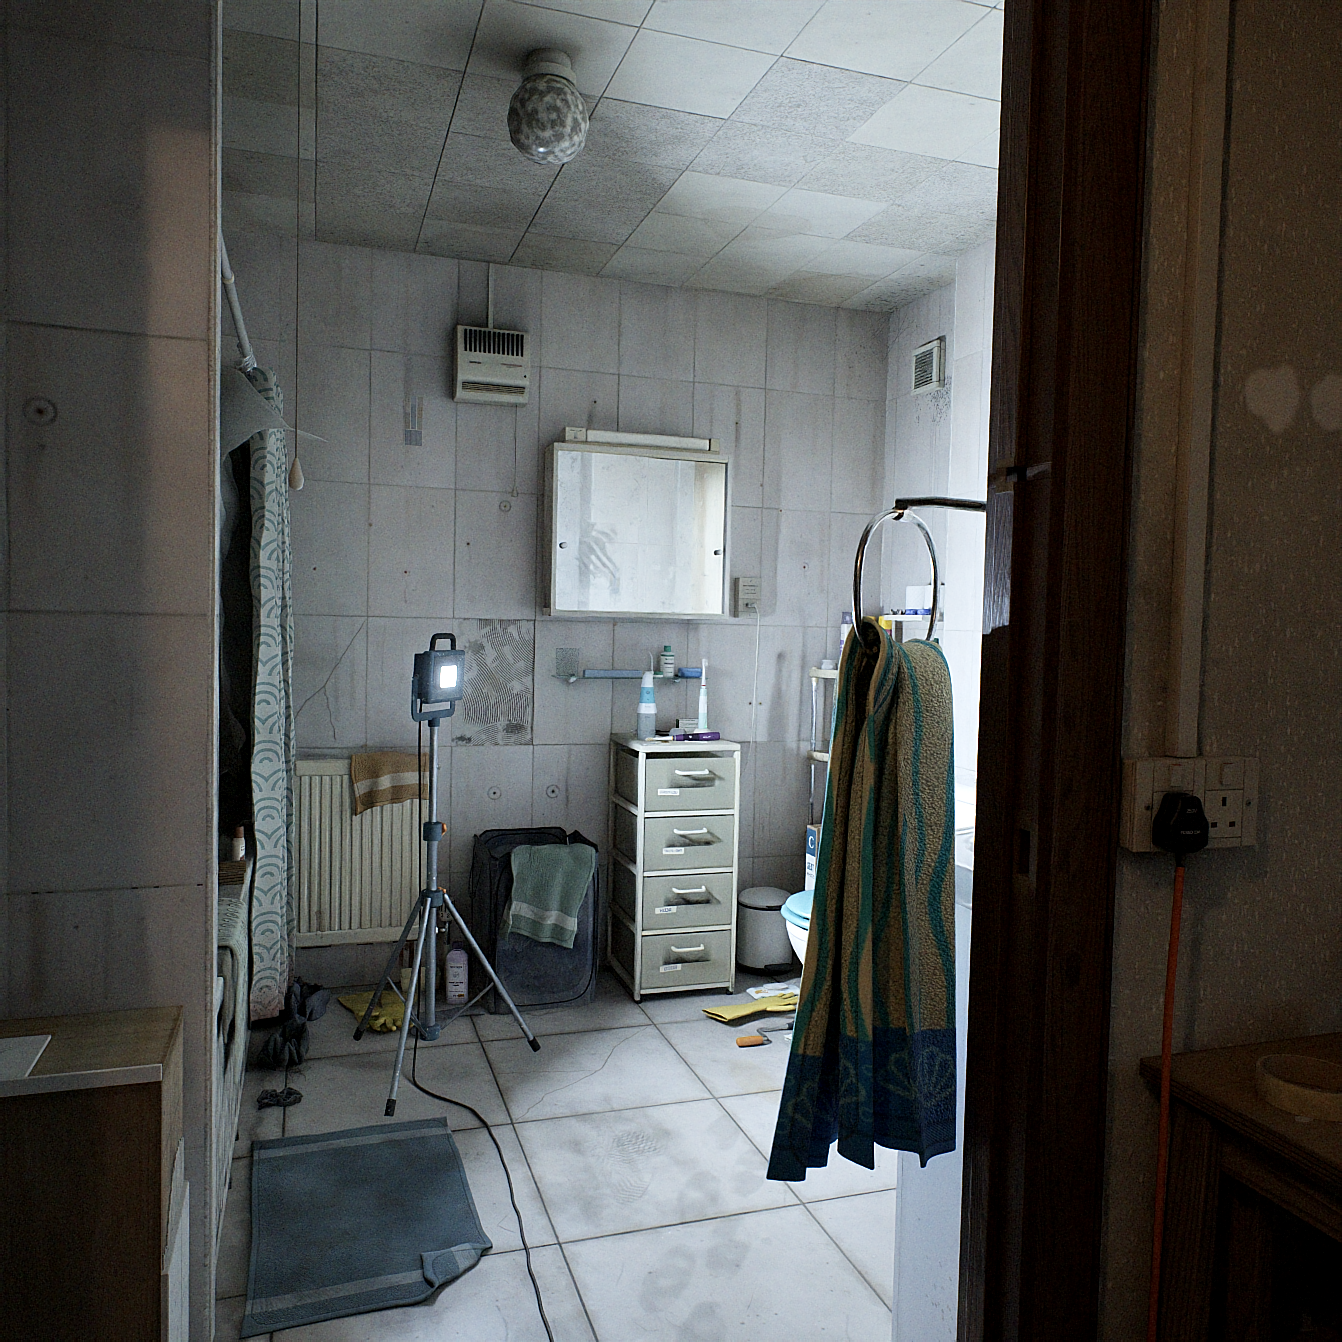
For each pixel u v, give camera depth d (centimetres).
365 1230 211.7
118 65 161.1
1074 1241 102.6
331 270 339.0
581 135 221.9
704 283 370.0
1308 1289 114.8
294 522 339.1
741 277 362.6
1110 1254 106.2
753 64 224.1
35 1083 140.4
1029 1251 103.1
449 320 351.2
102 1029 159.4
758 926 371.0
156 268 164.1
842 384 396.7
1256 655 108.4
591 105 243.7
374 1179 230.8
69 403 161.2
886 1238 214.1
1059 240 98.8
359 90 239.1
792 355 389.9
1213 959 108.5
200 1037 171.3
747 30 211.2
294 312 336.2
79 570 162.7
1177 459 103.9
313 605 342.1
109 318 162.4
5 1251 140.6
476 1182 231.7
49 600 161.6
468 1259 201.9
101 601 163.8
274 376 297.2
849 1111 114.0
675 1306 191.4
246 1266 200.0
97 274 161.6
